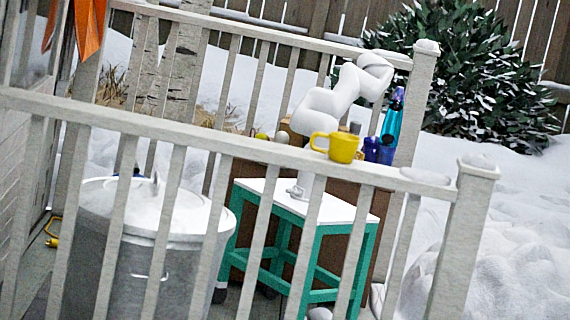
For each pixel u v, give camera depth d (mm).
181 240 3836
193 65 7992
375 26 9687
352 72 5163
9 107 3638
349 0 9659
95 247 3871
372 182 3649
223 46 9750
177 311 3927
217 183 3702
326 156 3709
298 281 3752
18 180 4918
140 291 3867
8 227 4931
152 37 8329
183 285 3907
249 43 9739
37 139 3693
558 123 9792
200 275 3757
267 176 3694
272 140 5762
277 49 9745
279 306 5398
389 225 5903
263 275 5062
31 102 3633
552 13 9632
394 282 3744
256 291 5515
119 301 3877
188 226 3863
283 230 5379
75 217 3745
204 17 5772
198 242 3866
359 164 3698
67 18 5539
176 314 3929
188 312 3957
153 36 8331
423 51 5736
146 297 3774
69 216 3734
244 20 9672
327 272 5231
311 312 5282
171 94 7970
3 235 4865
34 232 5655
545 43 9676
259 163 5351
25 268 5220
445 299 3720
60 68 5624
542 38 9670
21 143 4830
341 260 5473
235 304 5316
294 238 5460
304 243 3729
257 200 5088
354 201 5422
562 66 9710
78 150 3696
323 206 5060
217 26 5740
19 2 4258
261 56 5799
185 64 7969
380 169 3692
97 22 5714
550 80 9726
